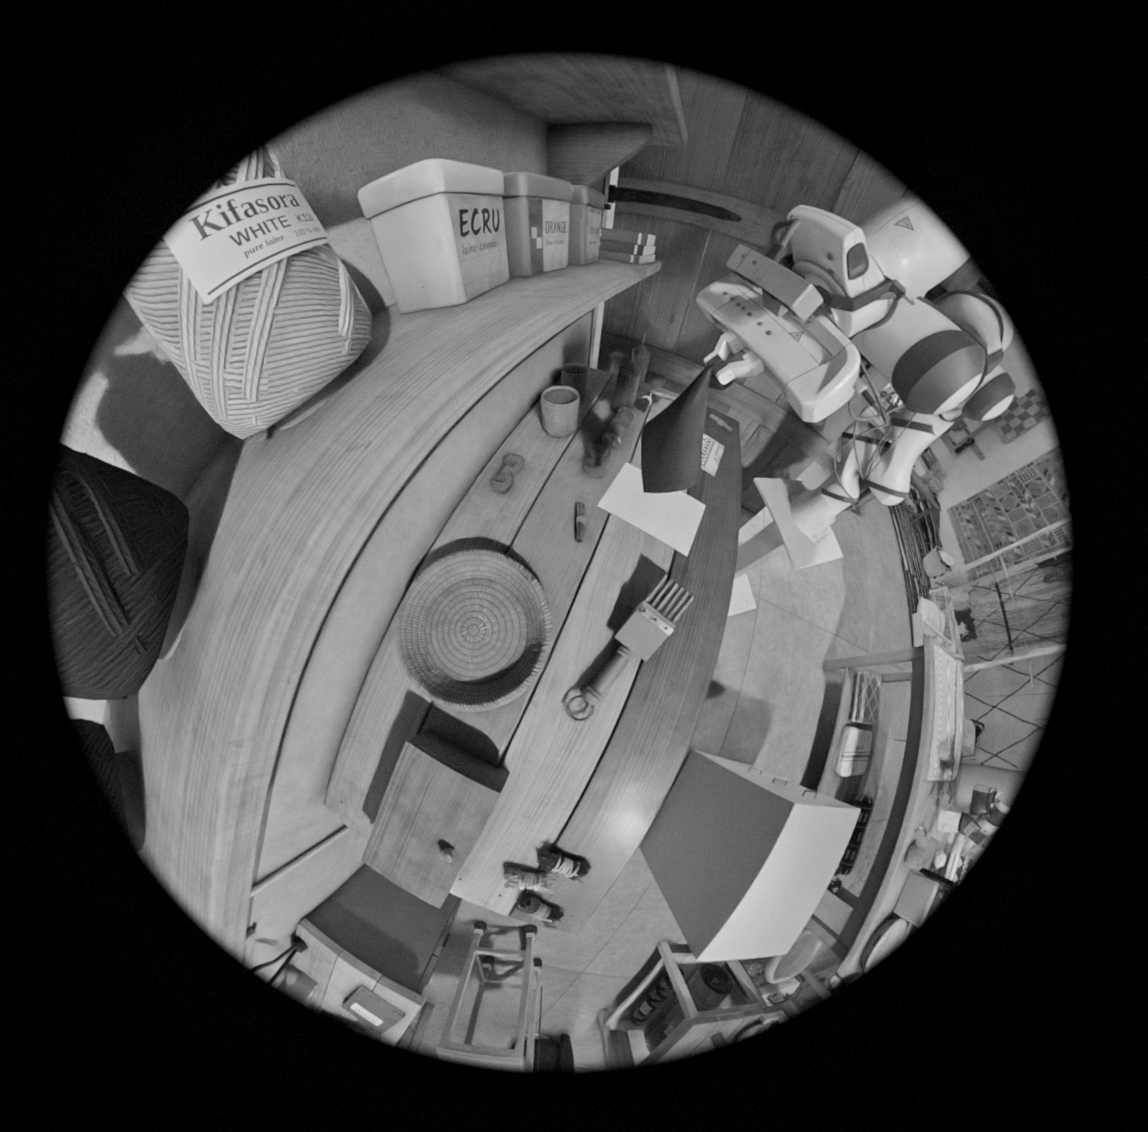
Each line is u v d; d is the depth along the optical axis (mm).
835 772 678
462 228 92
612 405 653
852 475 442
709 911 275
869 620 1176
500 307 139
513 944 499
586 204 145
